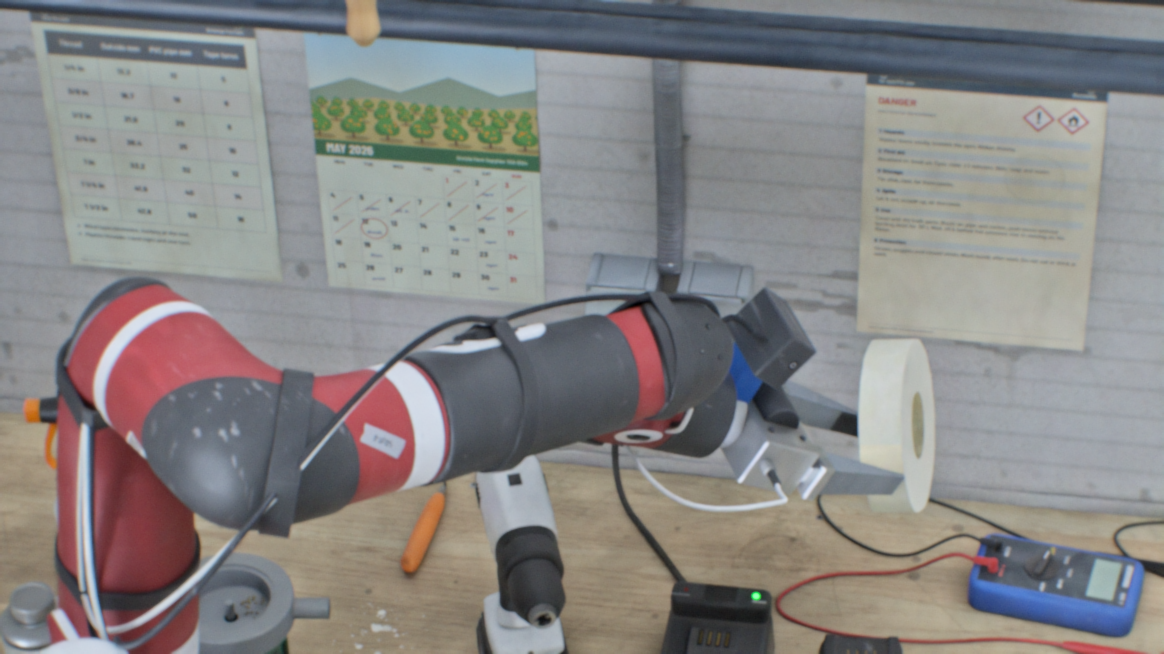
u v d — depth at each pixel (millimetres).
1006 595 2900
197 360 2142
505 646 2814
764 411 2568
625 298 2341
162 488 2293
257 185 2930
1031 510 3028
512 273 2950
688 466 3077
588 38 2528
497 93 2817
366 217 2934
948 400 2970
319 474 2122
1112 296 2859
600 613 2935
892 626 2914
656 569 2977
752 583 2961
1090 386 2932
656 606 2940
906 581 2958
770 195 2846
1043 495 3029
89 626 2270
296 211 2946
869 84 2747
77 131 2922
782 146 2808
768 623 2853
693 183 2851
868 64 2501
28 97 2908
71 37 2852
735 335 2548
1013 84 2494
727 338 2398
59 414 2252
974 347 2923
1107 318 2876
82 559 2287
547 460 3102
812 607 2935
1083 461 2993
